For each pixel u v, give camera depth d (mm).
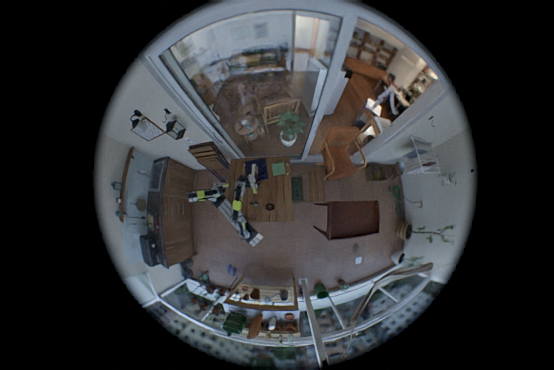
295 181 1597
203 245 1771
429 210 1097
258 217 1236
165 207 1181
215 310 767
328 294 1328
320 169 1258
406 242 1555
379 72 2679
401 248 1655
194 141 1087
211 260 1699
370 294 863
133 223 685
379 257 1670
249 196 1291
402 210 1902
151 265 610
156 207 1059
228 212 1206
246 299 1245
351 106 2593
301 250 1796
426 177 1236
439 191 889
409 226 1498
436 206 929
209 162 1392
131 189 750
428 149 1100
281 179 1338
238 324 584
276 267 1715
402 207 1916
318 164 2125
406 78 1749
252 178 1019
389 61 2017
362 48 1997
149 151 984
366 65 2594
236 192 883
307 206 1982
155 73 216
